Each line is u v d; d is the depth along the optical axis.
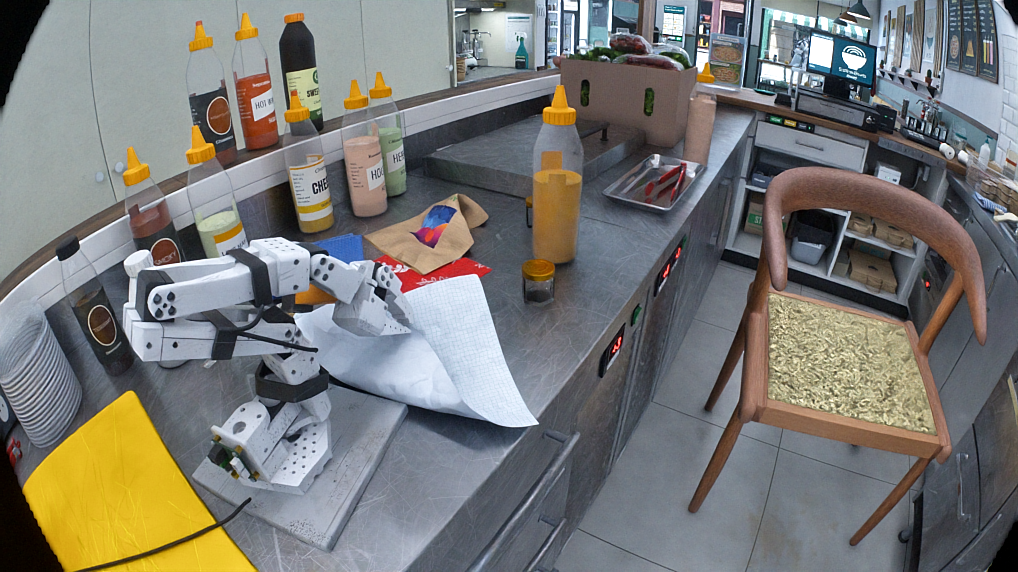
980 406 0.846
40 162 0.766
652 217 0.860
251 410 0.328
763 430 1.461
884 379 0.921
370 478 0.374
